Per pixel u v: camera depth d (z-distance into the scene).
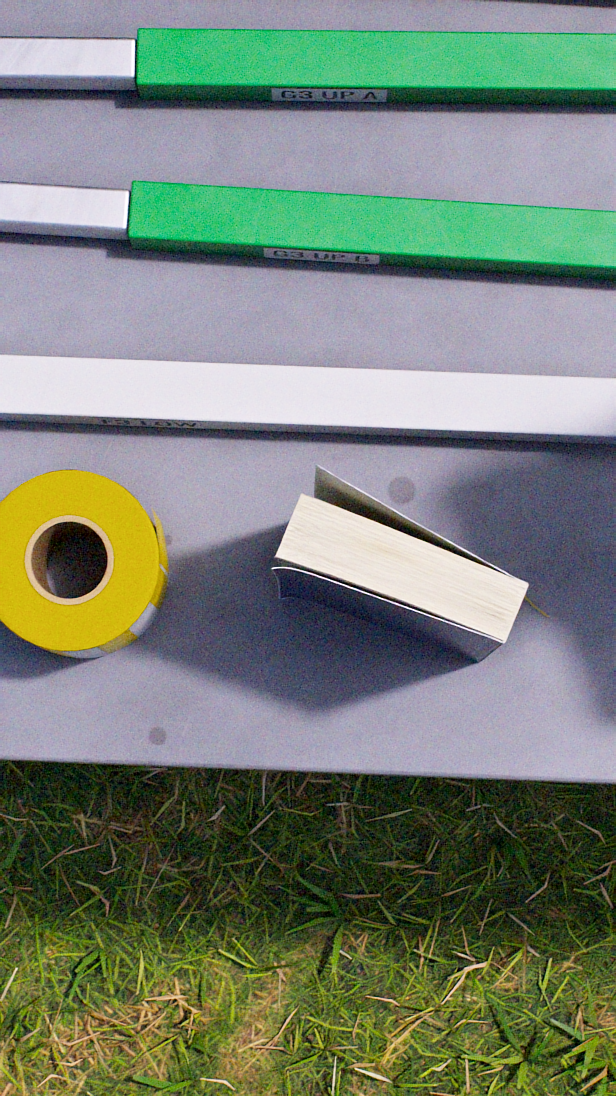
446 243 1.295
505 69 1.303
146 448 1.317
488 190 1.328
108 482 1.244
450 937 2.029
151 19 1.337
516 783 2.039
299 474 1.316
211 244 1.301
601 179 1.328
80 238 1.327
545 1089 2.019
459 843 2.035
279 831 2.037
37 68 1.308
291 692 1.306
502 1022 2.013
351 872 2.034
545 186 1.328
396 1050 2.022
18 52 1.308
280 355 1.321
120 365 1.291
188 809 2.038
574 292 1.323
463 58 1.304
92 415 1.289
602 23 1.336
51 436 1.318
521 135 1.331
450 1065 2.021
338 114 1.332
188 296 1.324
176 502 1.315
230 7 1.337
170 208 1.298
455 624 1.130
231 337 1.322
